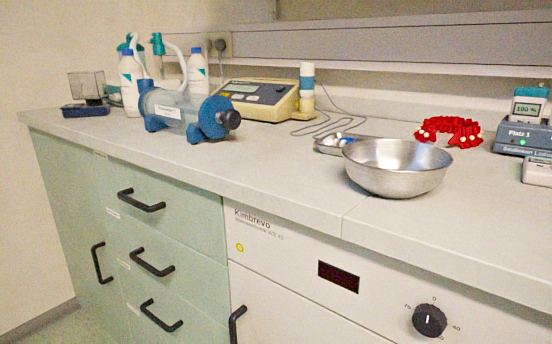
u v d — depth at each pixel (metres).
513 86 0.785
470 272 0.364
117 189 0.884
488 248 0.374
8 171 1.249
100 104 1.059
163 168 0.680
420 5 0.853
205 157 0.676
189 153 0.701
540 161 0.557
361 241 0.439
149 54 1.568
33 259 1.379
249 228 0.601
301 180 0.560
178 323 0.868
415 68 0.844
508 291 0.346
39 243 1.383
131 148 0.739
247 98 0.970
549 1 0.706
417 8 0.859
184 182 0.684
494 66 0.745
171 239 0.786
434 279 0.414
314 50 0.999
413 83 0.917
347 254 0.484
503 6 0.754
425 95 0.907
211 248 0.694
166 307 0.912
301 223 0.494
